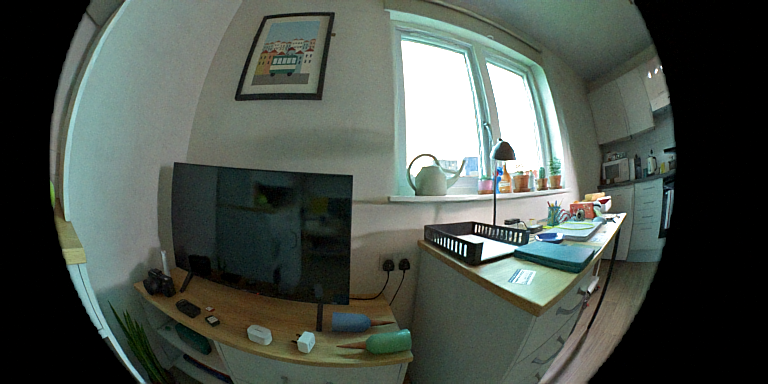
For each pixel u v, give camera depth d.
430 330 0.501
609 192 0.835
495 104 1.104
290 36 0.860
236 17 0.873
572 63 1.195
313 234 0.549
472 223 0.761
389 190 0.802
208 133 0.752
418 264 0.763
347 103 0.843
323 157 0.795
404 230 0.782
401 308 0.720
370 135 0.830
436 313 0.499
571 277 0.178
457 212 0.817
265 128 0.788
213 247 0.497
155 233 0.456
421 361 0.478
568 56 1.137
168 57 0.469
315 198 0.566
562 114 1.061
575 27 0.726
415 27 1.136
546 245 0.353
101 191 0.185
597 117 1.130
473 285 0.367
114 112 0.239
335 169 0.793
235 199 0.536
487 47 1.202
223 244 0.505
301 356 0.300
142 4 0.184
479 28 1.031
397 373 0.307
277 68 0.823
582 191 0.980
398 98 1.041
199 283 0.487
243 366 0.259
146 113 0.417
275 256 0.523
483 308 0.304
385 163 0.818
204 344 0.293
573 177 0.976
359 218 0.772
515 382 0.130
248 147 0.767
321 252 0.542
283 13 0.902
